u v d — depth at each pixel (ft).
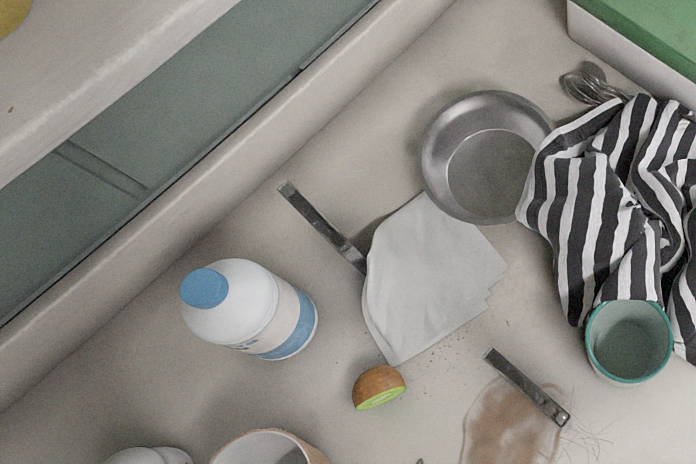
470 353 2.799
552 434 2.707
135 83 1.335
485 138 3.077
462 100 2.931
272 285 2.427
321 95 2.946
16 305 2.554
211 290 2.229
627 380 2.419
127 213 2.658
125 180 2.550
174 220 2.739
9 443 2.700
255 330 2.383
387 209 2.984
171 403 2.739
